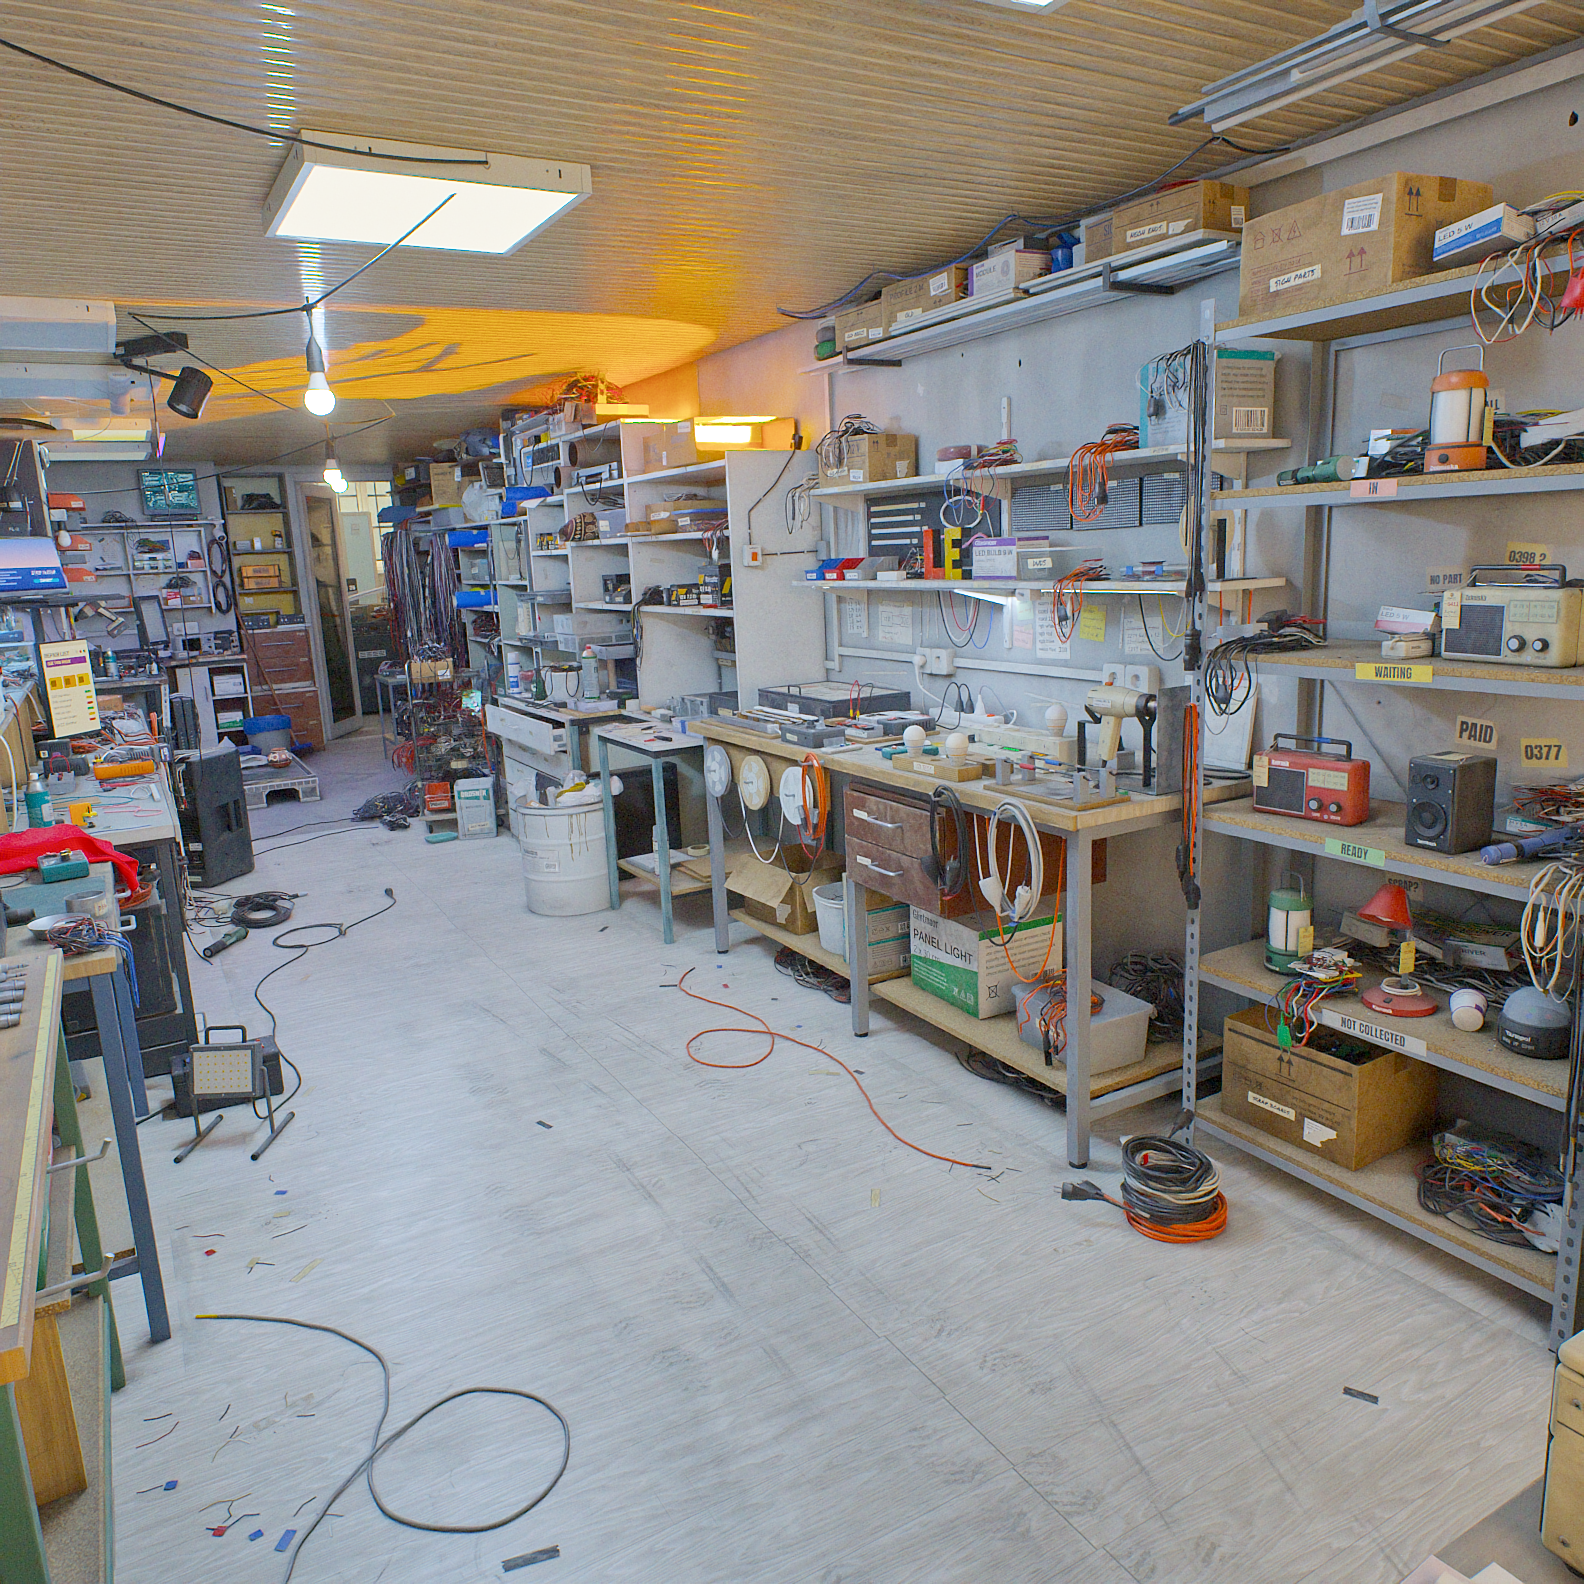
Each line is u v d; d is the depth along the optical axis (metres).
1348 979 2.551
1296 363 2.757
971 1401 2.090
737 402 5.091
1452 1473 1.884
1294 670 2.418
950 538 3.706
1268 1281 2.383
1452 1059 2.239
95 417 6.341
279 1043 3.814
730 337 4.829
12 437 6.077
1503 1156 2.347
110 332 3.868
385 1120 3.251
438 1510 1.905
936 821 3.071
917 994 3.536
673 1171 2.913
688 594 5.045
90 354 4.564
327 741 10.351
